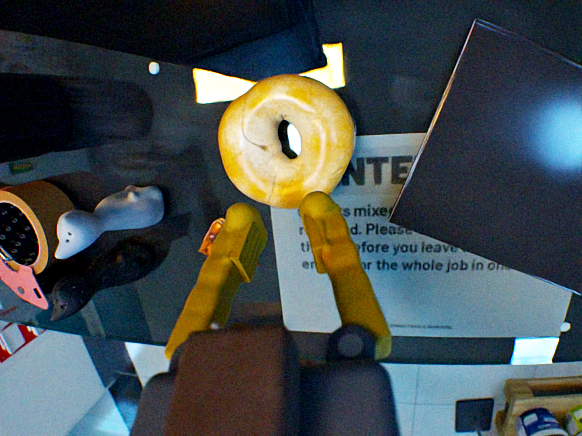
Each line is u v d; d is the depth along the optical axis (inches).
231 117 9.19
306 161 9.42
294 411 3.13
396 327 12.84
